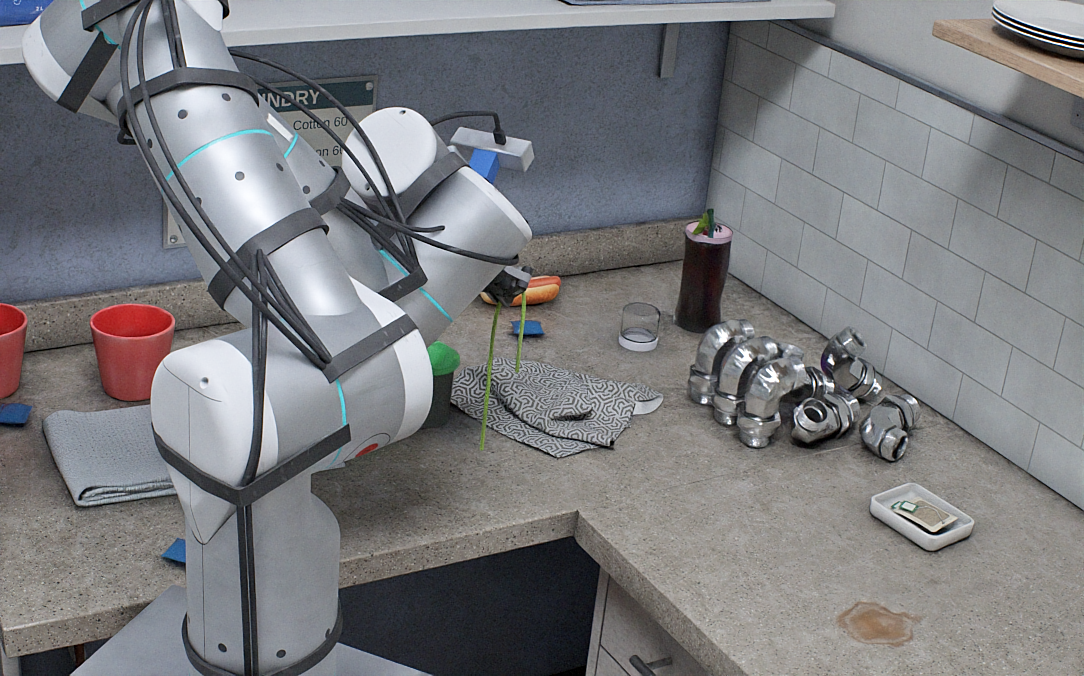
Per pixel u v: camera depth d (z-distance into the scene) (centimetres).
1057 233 193.8
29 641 155.1
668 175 253.5
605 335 230.5
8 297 205.2
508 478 190.8
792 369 201.0
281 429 113.9
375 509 181.5
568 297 241.7
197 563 120.9
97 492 175.2
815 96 231.7
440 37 222.6
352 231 145.5
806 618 169.2
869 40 220.6
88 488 175.7
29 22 174.2
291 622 121.8
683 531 183.4
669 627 171.1
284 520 117.3
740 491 193.0
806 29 231.4
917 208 215.9
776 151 241.6
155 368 197.5
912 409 207.7
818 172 233.5
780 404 215.5
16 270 204.3
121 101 127.1
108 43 132.2
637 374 219.8
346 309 122.4
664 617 171.7
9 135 196.4
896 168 218.5
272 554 118.3
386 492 185.1
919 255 216.8
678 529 183.7
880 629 168.2
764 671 159.8
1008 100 198.9
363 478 187.5
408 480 188.1
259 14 186.1
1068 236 192.2
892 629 168.5
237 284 112.0
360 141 153.6
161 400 116.6
